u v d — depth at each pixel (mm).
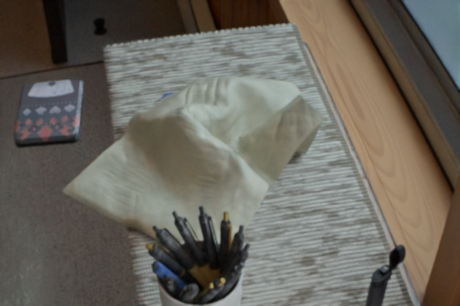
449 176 994
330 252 864
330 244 871
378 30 1160
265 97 978
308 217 897
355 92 1108
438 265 803
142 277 849
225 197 866
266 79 1010
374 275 754
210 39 1102
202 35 1107
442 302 796
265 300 826
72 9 2538
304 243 873
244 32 1110
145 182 930
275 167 922
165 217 876
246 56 1085
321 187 926
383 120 1070
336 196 917
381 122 1067
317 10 1244
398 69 1109
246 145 951
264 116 980
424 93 1061
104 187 923
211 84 970
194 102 955
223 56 1085
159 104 965
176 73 1067
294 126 902
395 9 1187
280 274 847
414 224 949
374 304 782
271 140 921
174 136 911
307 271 849
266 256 863
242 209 858
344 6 1252
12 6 2572
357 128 1060
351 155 959
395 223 951
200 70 1069
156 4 2536
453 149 979
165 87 1050
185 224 738
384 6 1201
